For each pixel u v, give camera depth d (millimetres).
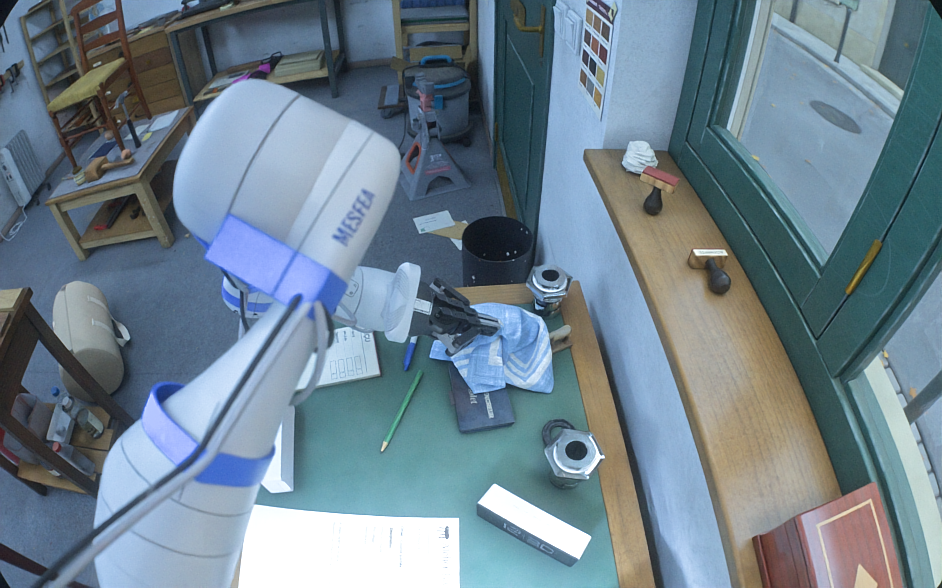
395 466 647
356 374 740
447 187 2341
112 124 1776
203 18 2442
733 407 460
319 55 3081
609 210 697
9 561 635
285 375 212
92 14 2289
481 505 555
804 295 469
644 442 690
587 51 788
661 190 643
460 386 717
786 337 507
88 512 1189
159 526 175
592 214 898
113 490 176
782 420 444
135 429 199
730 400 466
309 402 714
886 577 239
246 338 220
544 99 1139
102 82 1616
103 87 1633
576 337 794
